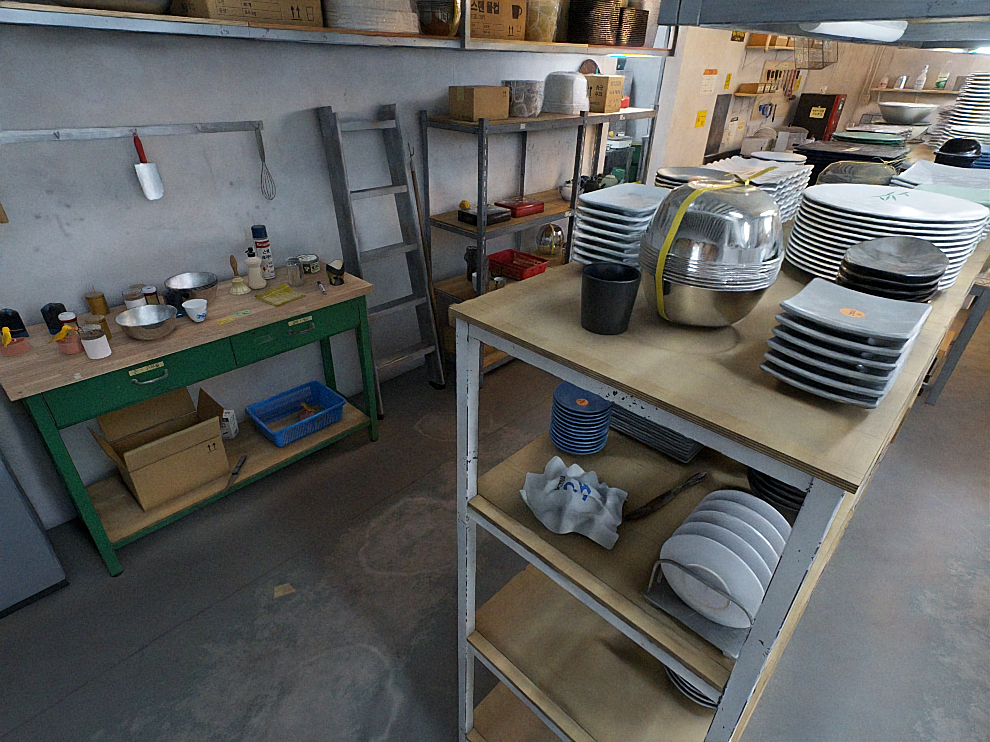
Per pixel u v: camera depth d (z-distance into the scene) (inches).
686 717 45.59
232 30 66.60
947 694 71.36
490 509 41.63
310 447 101.05
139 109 78.77
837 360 25.76
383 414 117.74
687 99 191.11
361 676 70.60
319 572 84.34
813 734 66.43
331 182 101.90
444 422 119.56
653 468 46.41
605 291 30.32
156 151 82.04
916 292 28.37
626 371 28.32
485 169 106.43
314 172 101.01
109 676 70.09
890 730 67.24
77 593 80.37
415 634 75.80
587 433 46.51
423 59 109.10
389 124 103.16
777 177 49.48
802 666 73.70
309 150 98.83
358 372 126.56
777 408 25.67
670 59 181.60
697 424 25.10
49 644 73.64
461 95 106.41
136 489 83.53
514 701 63.06
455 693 69.05
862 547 92.15
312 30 73.12
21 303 77.18
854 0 23.78
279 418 108.36
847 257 30.25
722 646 32.00
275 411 108.05
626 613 34.19
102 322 73.85
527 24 109.82
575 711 45.68
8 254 74.31
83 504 75.58
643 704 46.36
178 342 75.51
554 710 45.69
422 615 78.37
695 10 28.03
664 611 34.41
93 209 79.10
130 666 71.21
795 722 67.52
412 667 71.78
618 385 27.49
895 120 90.76
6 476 68.79
